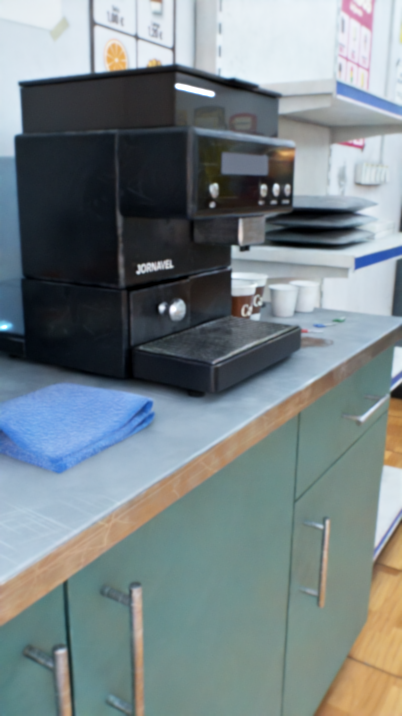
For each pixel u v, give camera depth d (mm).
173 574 699
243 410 789
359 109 1671
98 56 1252
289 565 1017
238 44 1573
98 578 581
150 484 595
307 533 1068
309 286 1367
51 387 769
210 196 777
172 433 714
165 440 694
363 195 2740
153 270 887
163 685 720
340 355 1047
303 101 1426
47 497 566
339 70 2300
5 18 1053
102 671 610
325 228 1591
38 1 1106
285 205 962
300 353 1057
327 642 1285
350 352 1066
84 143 813
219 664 844
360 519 1352
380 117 1859
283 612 1028
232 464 782
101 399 737
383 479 2247
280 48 1762
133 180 785
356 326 1263
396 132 2053
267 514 904
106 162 801
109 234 825
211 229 936
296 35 1833
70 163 833
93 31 1230
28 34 1101
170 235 908
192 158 737
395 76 2867
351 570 1356
